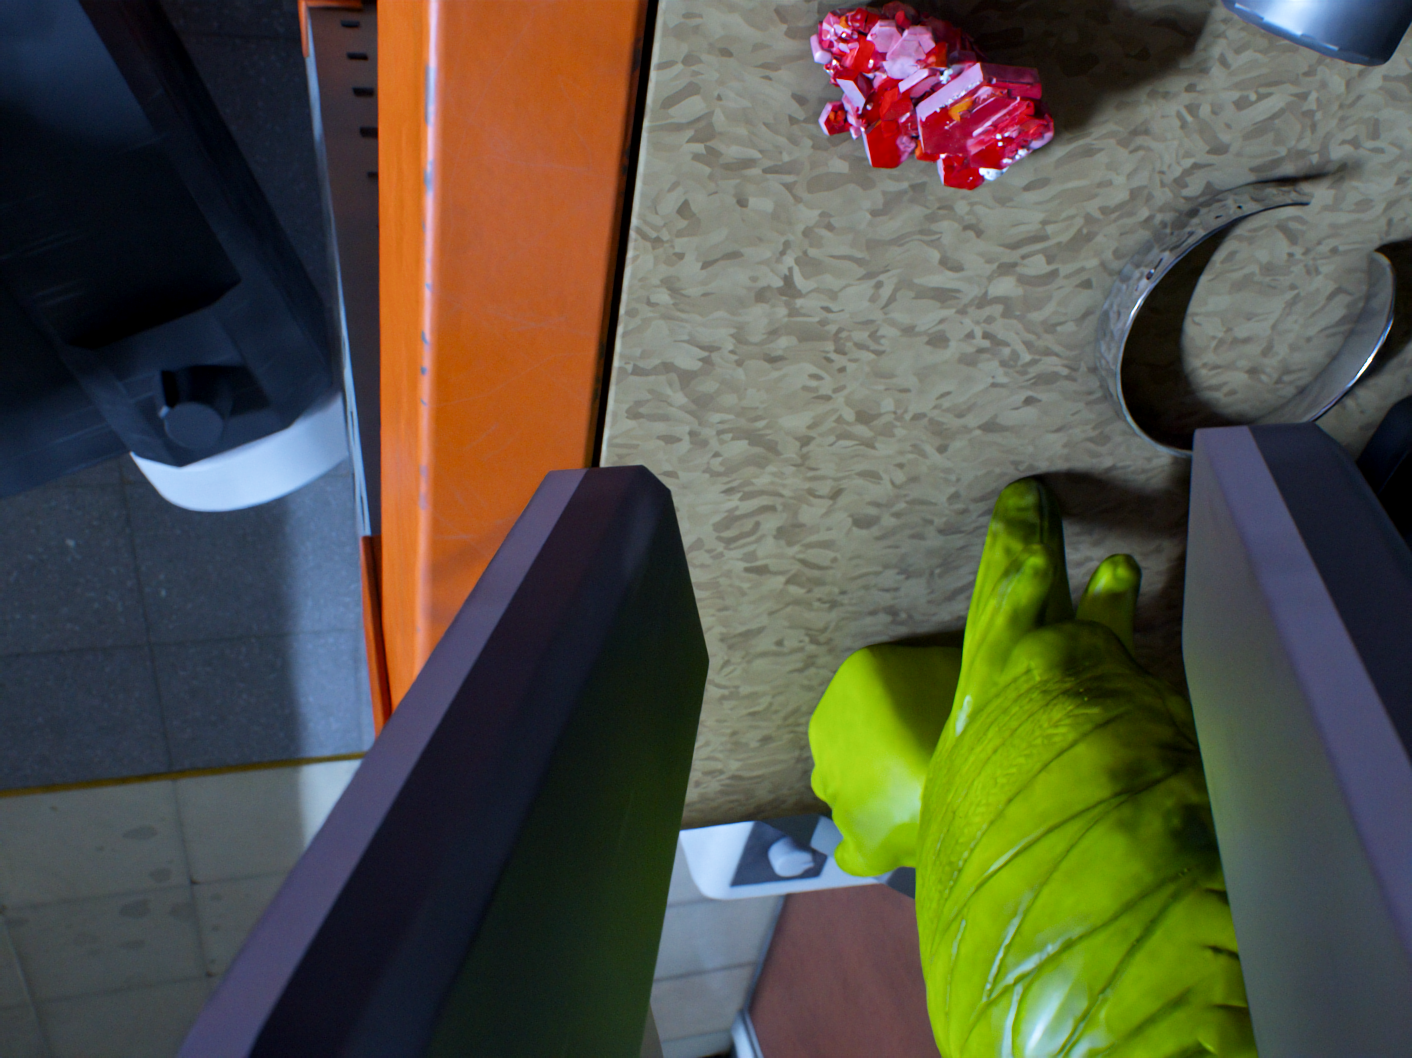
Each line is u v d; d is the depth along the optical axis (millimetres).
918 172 193
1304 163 213
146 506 1122
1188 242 208
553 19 162
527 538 81
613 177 179
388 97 215
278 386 852
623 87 170
